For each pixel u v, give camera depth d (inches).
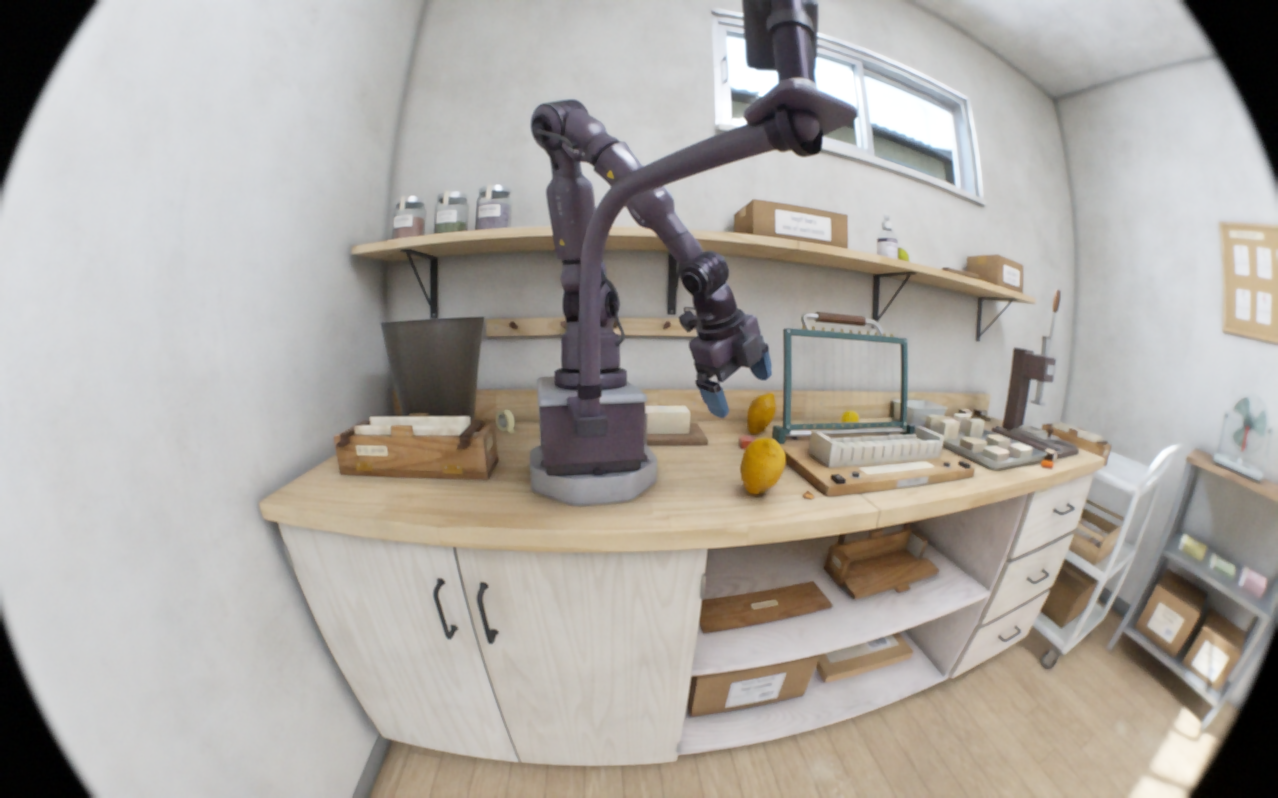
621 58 35.97
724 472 30.16
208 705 9.69
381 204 35.83
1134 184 25.96
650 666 25.65
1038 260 45.58
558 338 43.08
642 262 41.99
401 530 20.47
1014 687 29.81
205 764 6.87
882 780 25.02
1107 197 33.70
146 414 10.27
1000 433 38.09
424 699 25.50
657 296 42.95
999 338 47.97
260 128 15.43
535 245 37.13
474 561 22.53
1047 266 45.99
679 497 25.90
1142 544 29.18
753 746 33.42
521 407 43.28
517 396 42.97
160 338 11.14
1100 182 34.25
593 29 34.60
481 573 22.76
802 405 45.96
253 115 14.22
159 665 7.31
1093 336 44.43
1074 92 31.18
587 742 27.78
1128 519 22.36
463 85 35.00
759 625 31.98
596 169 17.94
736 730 32.63
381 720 26.27
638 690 26.25
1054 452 27.95
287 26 13.00
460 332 32.53
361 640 23.66
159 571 9.68
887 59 37.14
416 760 27.82
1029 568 29.51
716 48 37.21
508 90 35.84
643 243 36.96
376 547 21.87
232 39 8.87
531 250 40.05
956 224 43.31
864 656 39.21
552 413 23.19
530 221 39.93
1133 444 34.67
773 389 46.39
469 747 27.48
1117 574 33.63
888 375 47.38
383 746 27.40
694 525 22.26
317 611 22.83
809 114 7.63
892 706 34.87
